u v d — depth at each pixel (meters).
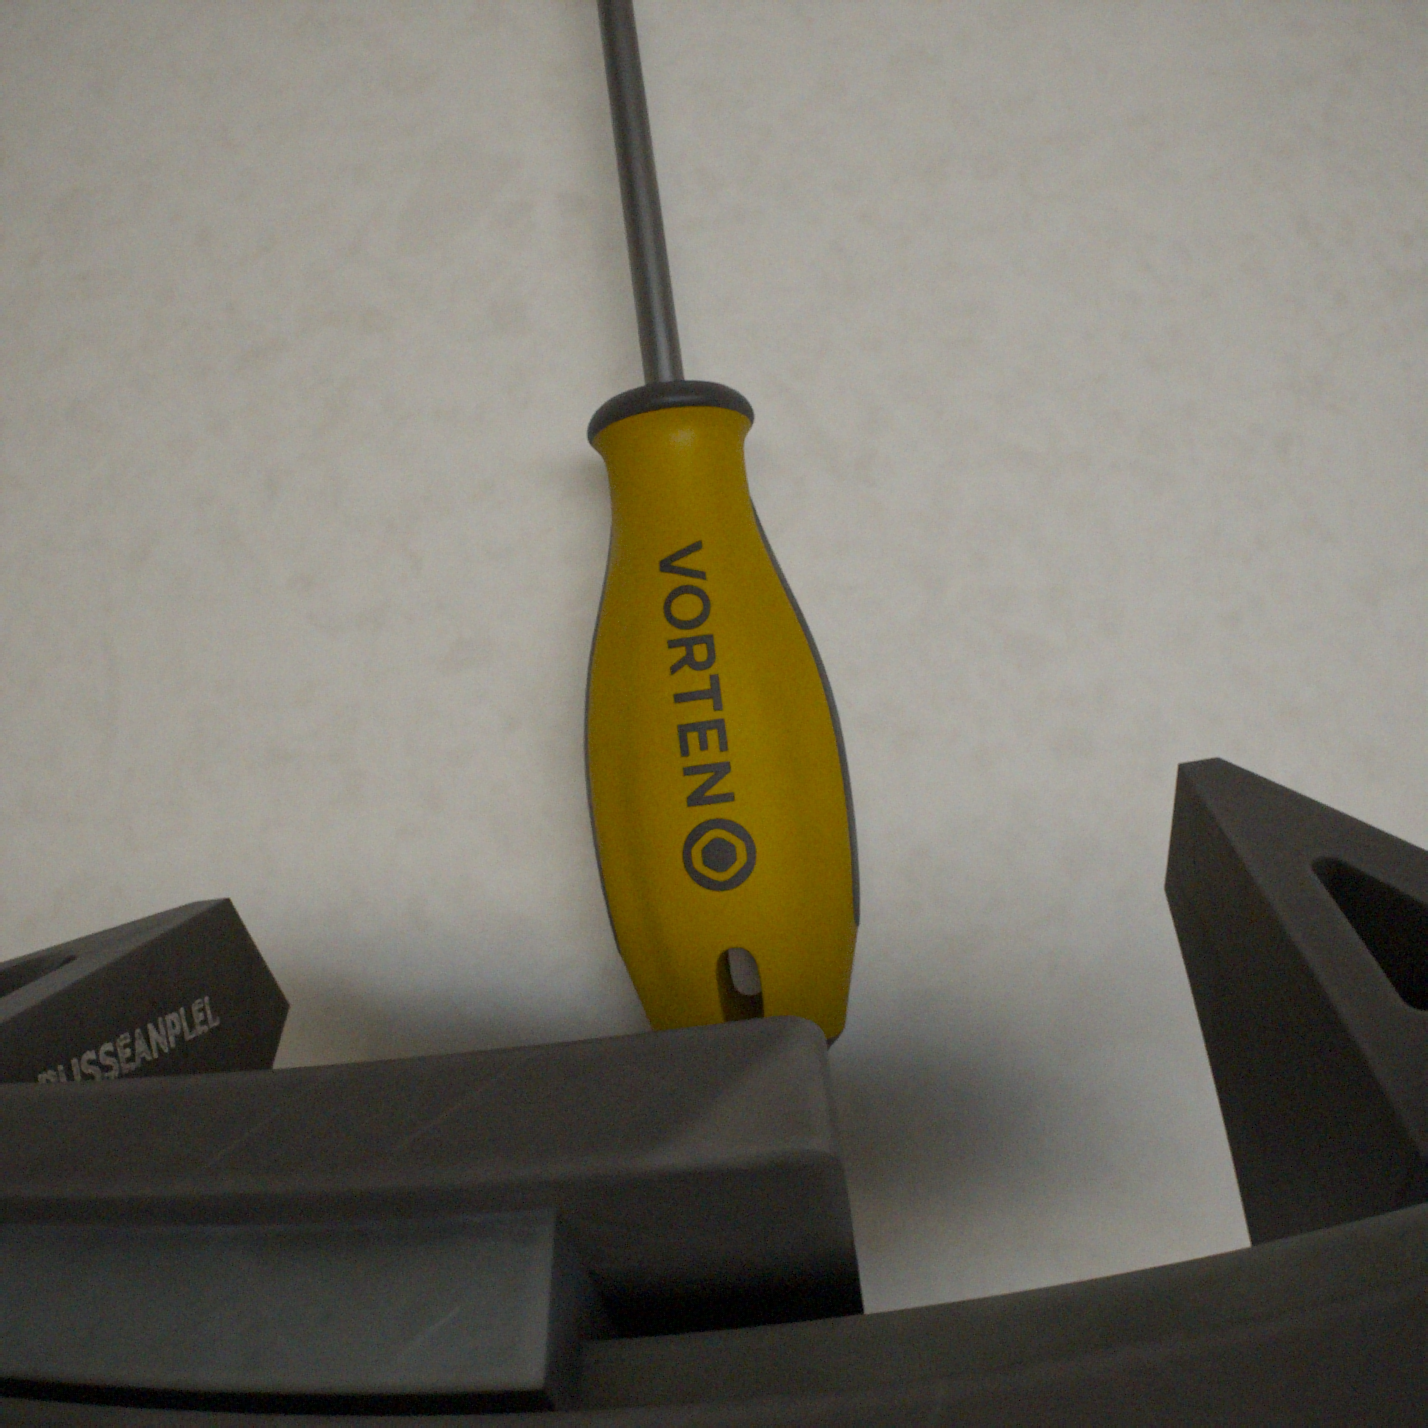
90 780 0.187
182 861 0.185
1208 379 0.180
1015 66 0.186
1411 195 0.180
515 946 0.181
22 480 0.192
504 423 0.187
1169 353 0.181
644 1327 0.050
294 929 0.183
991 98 0.186
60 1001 0.075
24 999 0.074
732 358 0.185
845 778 0.155
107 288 0.194
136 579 0.189
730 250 0.186
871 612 0.181
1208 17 0.184
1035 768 0.178
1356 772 0.174
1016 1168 0.174
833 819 0.151
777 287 0.185
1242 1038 0.090
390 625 0.186
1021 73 0.186
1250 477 0.179
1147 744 0.177
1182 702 0.177
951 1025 0.176
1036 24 0.186
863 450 0.183
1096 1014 0.175
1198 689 0.177
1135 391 0.181
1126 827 0.176
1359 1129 0.069
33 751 0.188
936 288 0.184
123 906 0.186
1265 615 0.177
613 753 0.151
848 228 0.185
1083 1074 0.174
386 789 0.184
